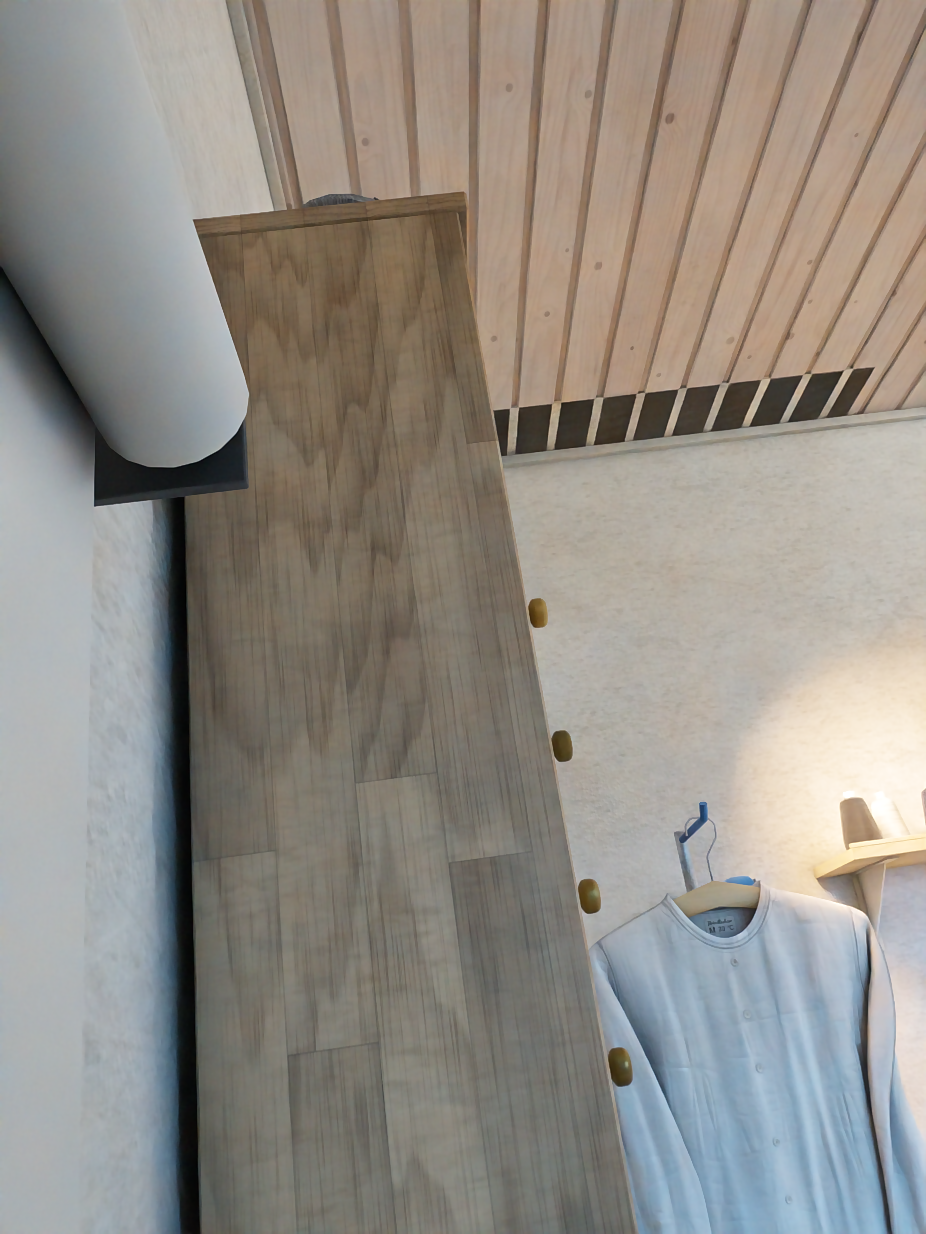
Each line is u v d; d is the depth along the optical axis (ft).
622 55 4.508
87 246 0.839
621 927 4.849
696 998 4.679
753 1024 4.628
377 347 2.013
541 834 1.607
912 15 4.520
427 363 1.995
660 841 6.313
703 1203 4.317
